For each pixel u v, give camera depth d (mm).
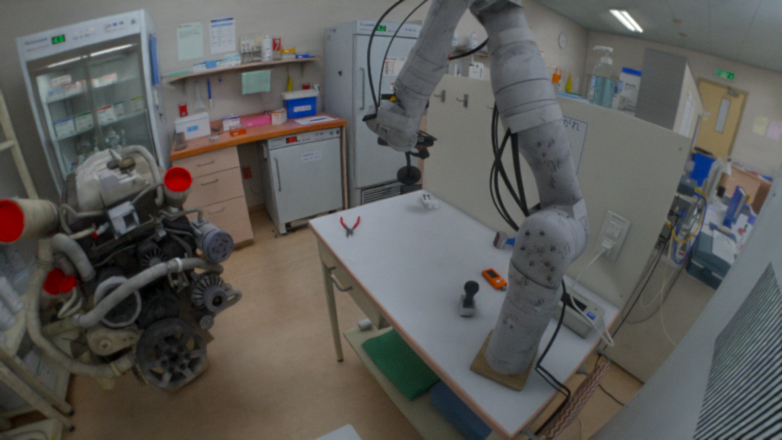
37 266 531
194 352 902
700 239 922
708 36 2239
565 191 412
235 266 2032
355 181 2503
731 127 2977
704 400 194
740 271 284
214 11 1762
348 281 888
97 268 670
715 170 973
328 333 1590
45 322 1095
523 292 438
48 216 520
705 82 3160
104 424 834
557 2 3361
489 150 946
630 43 4079
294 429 1081
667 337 942
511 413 463
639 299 1161
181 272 847
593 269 730
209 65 1820
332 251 900
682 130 683
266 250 2226
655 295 1083
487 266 852
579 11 3511
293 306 1748
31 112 1160
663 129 485
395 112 554
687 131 867
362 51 2002
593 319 598
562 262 374
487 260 877
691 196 676
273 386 1261
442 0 388
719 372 197
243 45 1996
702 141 3510
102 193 666
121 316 664
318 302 1793
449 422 960
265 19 2034
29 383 672
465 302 680
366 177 2518
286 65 2336
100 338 576
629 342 1228
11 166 1080
